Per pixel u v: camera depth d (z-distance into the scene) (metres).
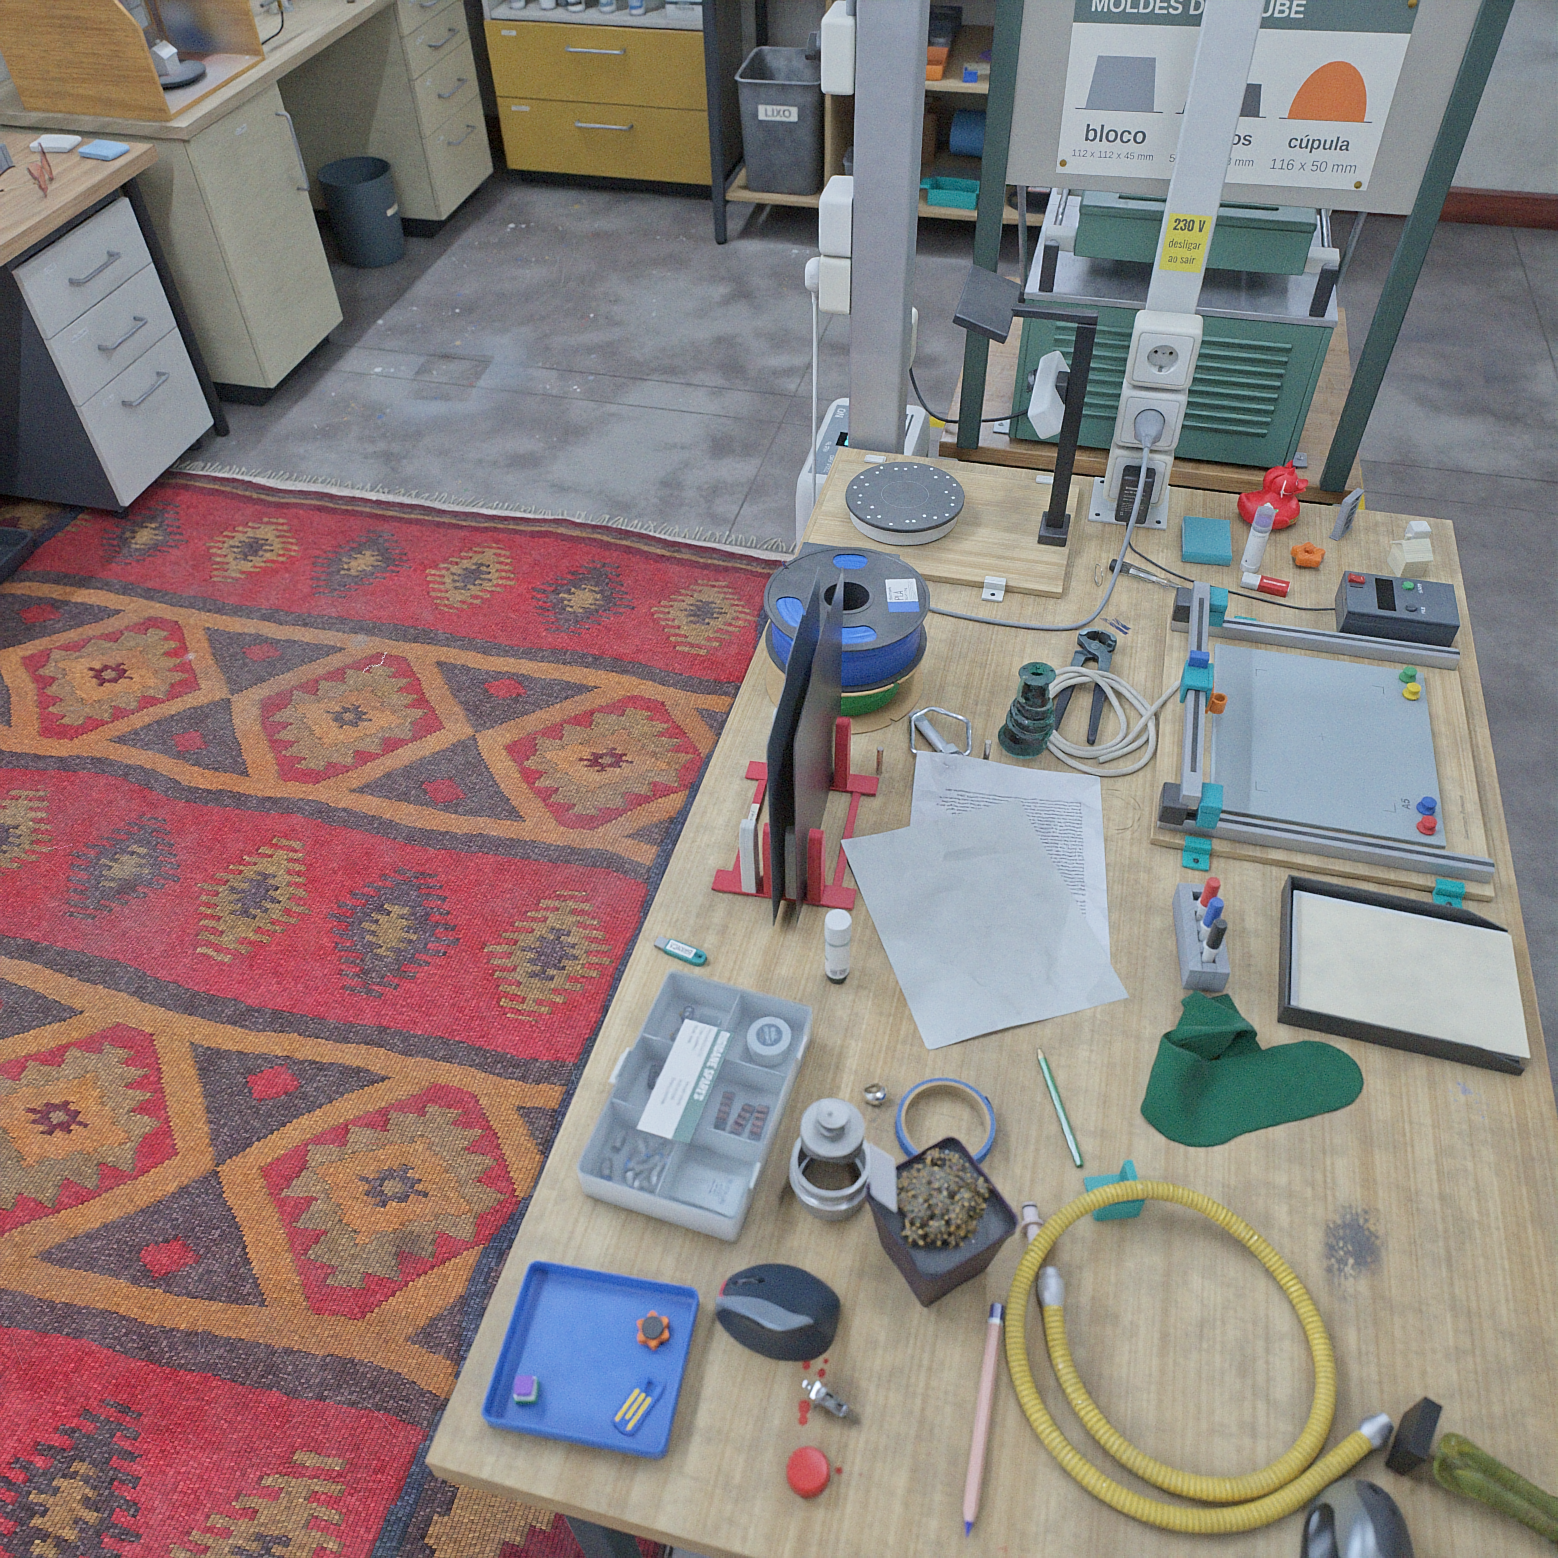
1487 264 4.013
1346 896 1.352
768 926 1.362
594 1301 1.089
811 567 1.579
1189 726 1.446
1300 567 1.767
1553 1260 1.097
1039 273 1.941
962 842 1.435
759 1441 1.013
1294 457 2.036
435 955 2.259
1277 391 1.914
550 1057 2.113
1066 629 1.682
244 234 3.297
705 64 3.848
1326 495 1.996
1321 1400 1.010
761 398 3.556
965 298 1.576
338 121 4.101
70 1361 1.791
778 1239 1.126
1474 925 1.329
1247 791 1.456
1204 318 1.865
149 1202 1.951
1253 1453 0.998
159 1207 1.945
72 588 3.022
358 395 3.619
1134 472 1.731
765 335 3.805
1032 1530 0.965
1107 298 1.880
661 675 2.757
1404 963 1.292
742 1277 1.087
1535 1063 1.228
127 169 2.921
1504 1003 1.257
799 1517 0.975
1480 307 3.821
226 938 2.297
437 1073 2.098
